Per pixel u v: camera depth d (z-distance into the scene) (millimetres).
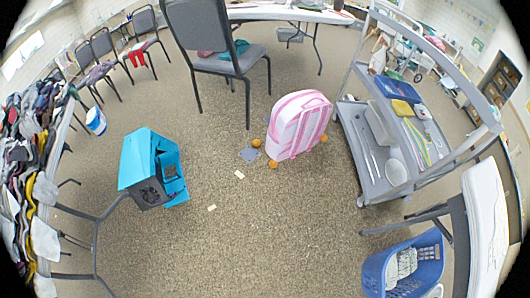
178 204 812
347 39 2446
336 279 587
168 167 939
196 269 617
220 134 1088
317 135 854
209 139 1065
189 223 758
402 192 697
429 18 1995
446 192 779
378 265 464
